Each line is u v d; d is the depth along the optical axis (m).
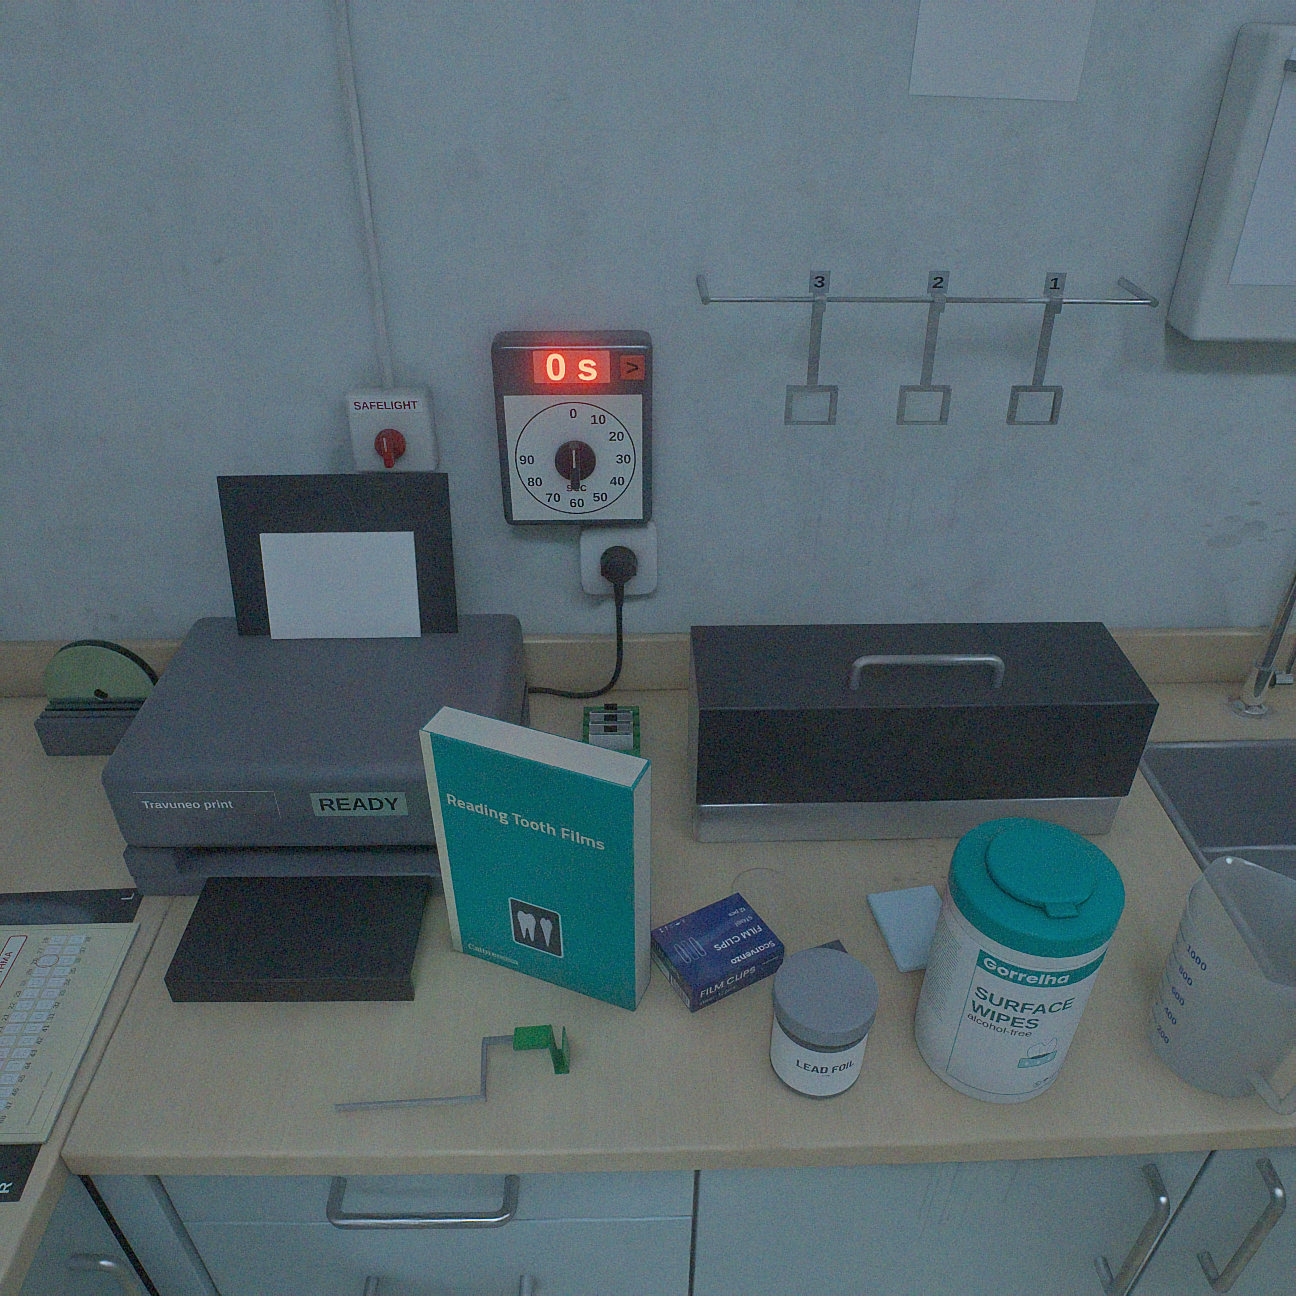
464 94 0.877
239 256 0.947
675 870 0.980
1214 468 1.090
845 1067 0.761
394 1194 0.850
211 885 0.922
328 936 0.875
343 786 0.876
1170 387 1.038
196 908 0.899
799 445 1.066
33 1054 0.802
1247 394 1.044
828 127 0.899
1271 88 0.832
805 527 1.119
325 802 0.884
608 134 0.898
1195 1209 0.903
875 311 0.990
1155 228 0.951
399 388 1.013
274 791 0.877
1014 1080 0.759
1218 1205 0.900
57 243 0.934
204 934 0.875
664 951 0.863
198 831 0.901
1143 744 0.947
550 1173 0.837
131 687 1.094
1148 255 0.965
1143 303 0.919
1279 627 1.118
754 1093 0.788
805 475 1.085
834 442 1.065
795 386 0.958
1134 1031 0.831
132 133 0.885
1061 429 1.062
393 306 0.977
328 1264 0.916
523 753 0.744
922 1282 0.962
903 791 0.971
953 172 0.921
